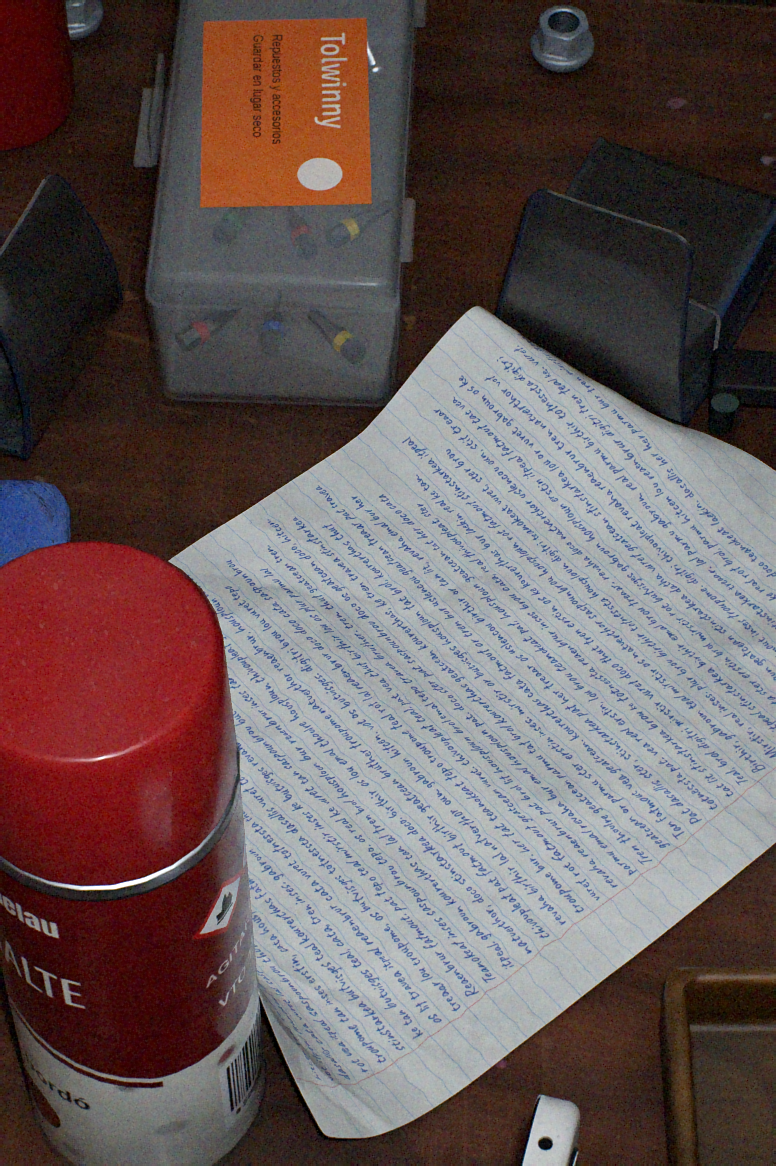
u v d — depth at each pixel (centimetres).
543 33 107.4
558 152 106.4
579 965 87.1
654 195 100.4
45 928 71.7
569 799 90.5
